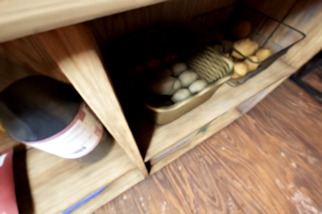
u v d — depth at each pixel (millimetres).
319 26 455
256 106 1050
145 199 730
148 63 489
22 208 306
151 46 502
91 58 73
